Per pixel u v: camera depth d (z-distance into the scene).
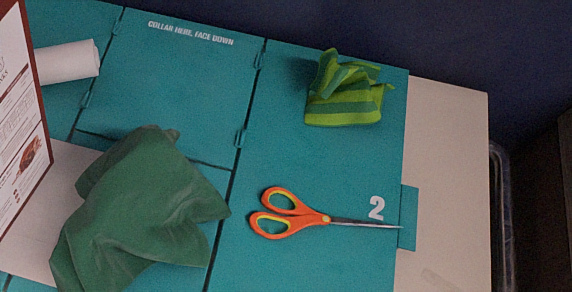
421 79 0.752
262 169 0.665
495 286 0.791
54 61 0.676
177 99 0.716
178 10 0.805
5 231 0.616
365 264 0.605
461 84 0.765
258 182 0.656
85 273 0.523
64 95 0.720
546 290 0.686
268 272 0.601
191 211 0.599
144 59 0.749
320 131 0.692
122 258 0.597
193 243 0.576
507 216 0.695
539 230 0.731
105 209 0.501
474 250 0.629
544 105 0.753
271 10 0.753
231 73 0.737
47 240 0.619
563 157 0.725
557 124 0.758
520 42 0.679
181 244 0.563
